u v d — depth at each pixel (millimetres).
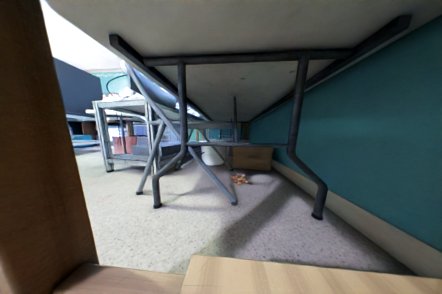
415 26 221
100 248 260
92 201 439
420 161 226
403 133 249
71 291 90
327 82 451
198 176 716
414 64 238
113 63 2252
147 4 190
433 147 212
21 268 77
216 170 842
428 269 207
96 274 101
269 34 243
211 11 199
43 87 83
